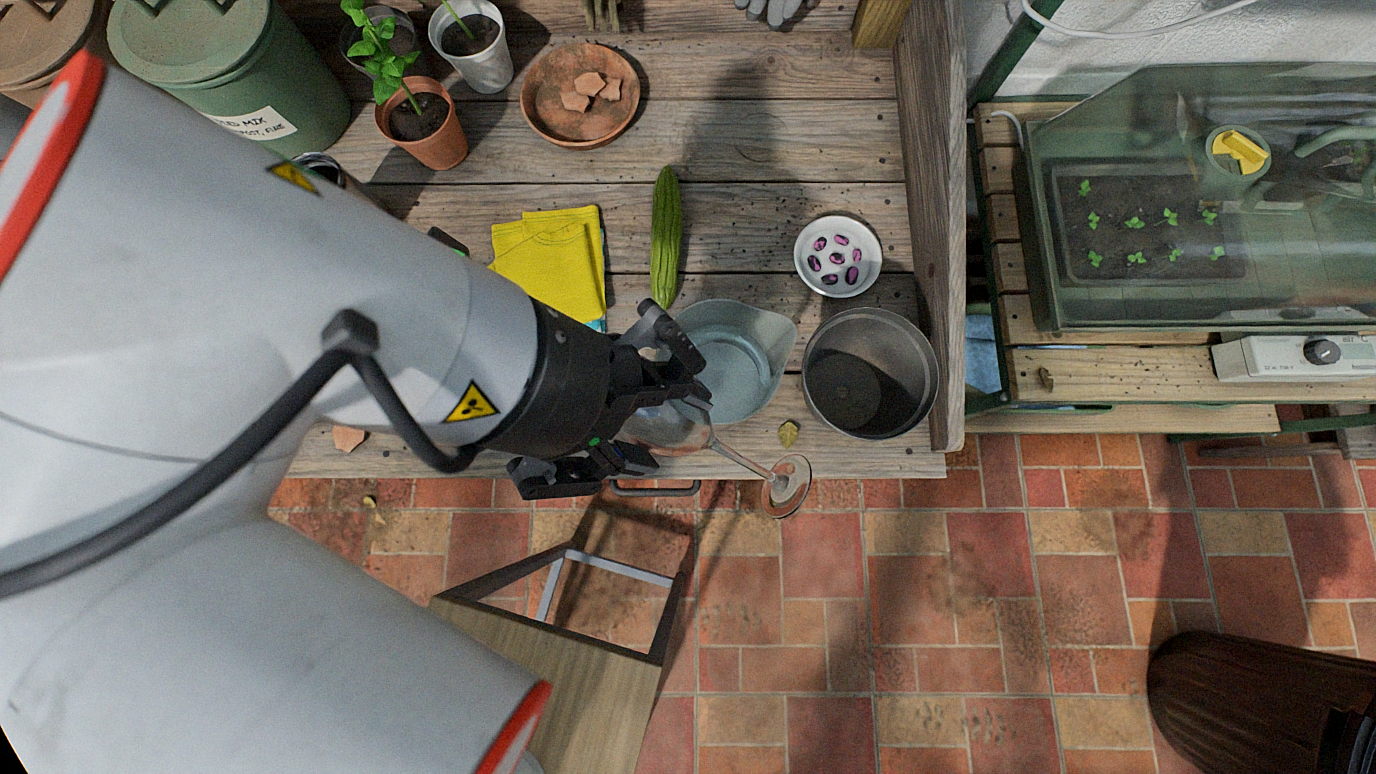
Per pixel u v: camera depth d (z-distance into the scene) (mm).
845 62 728
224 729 119
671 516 1454
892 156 694
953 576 1414
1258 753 1046
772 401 620
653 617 1397
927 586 1408
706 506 1460
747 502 1460
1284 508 1450
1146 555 1421
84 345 126
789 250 664
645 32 742
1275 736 1022
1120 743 1322
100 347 128
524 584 1416
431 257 190
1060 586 1406
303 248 150
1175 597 1399
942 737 1327
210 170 135
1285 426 1195
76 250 116
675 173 690
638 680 683
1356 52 824
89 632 124
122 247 121
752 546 1435
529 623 709
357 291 162
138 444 136
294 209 151
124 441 134
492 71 679
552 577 1295
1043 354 754
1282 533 1434
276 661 129
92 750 115
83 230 116
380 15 668
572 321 264
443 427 207
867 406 616
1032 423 1208
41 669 119
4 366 125
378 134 707
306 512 1463
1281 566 1415
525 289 636
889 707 1343
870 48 733
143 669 122
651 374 328
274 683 126
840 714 1340
